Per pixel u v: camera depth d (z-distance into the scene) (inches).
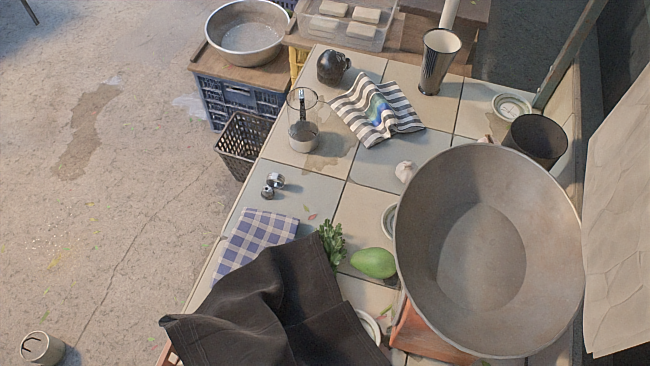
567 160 31.11
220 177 73.54
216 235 67.66
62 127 79.37
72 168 74.33
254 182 35.88
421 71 39.75
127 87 84.98
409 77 42.68
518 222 22.82
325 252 30.68
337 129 38.99
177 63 88.75
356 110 39.77
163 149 76.69
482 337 18.54
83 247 66.27
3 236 67.07
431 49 36.26
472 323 19.45
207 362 23.50
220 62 65.81
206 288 30.94
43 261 64.89
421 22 49.37
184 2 100.00
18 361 56.82
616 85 79.43
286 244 32.03
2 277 63.34
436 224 22.94
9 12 98.87
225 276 30.42
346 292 30.88
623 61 78.78
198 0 100.40
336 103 40.20
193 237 67.44
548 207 21.99
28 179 73.02
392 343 27.75
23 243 66.47
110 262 64.99
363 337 28.38
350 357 27.28
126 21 96.38
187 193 71.77
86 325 59.76
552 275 20.40
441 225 22.91
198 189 72.21
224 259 31.14
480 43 92.88
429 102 40.89
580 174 29.34
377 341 28.18
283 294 29.77
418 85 41.82
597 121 81.16
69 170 74.10
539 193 22.40
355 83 40.55
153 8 98.80
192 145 77.20
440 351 26.72
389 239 33.17
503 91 41.80
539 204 22.31
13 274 63.64
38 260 64.96
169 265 64.87
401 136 38.63
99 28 95.10
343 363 26.99
